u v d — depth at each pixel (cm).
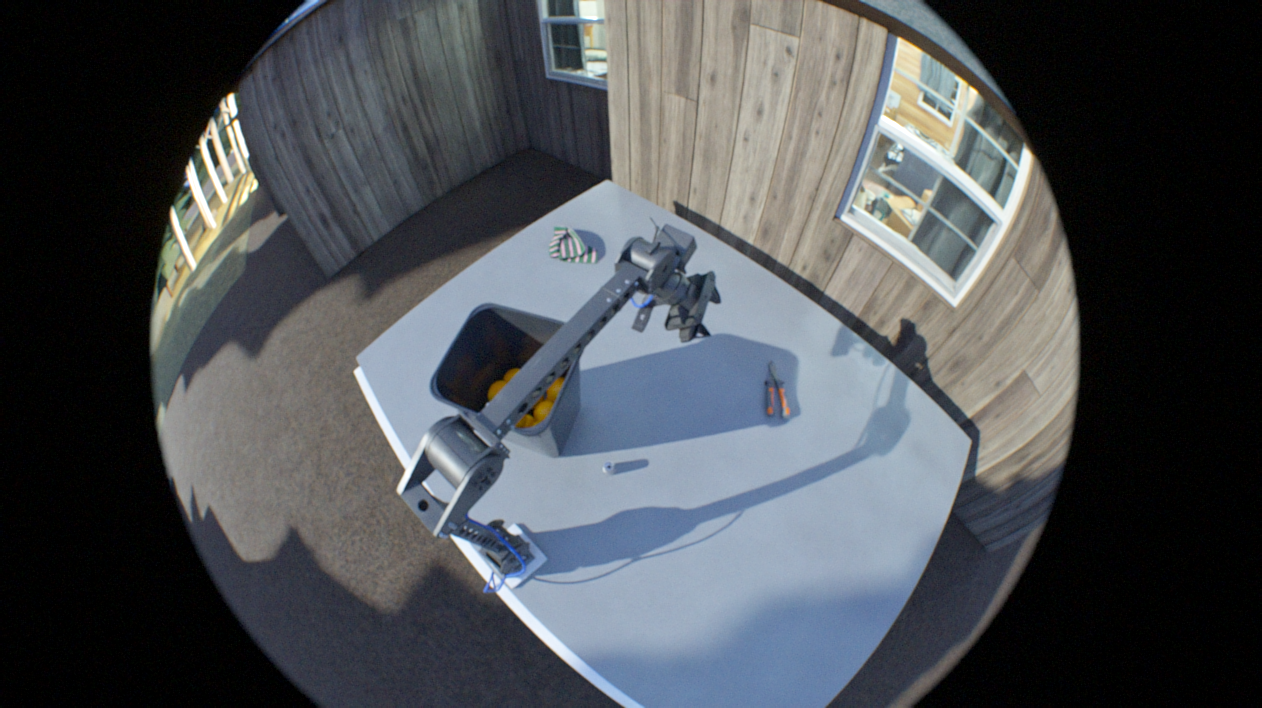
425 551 150.7
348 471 171.3
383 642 119.2
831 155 102.3
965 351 98.3
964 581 109.1
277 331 231.3
